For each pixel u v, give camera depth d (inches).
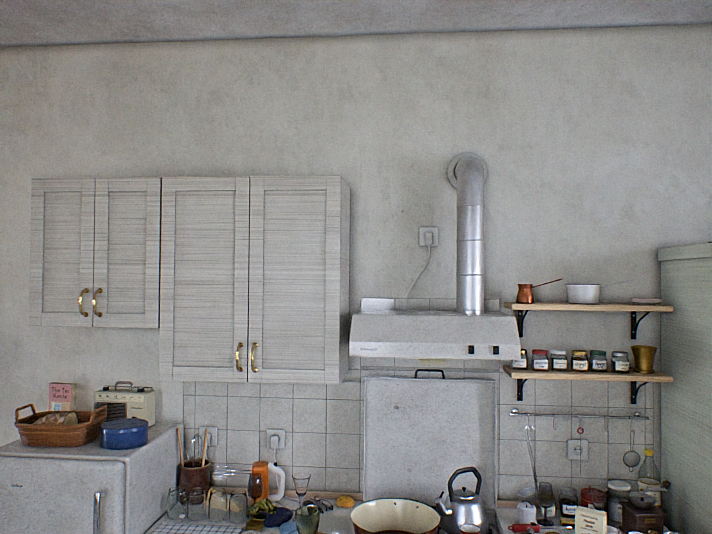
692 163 92.94
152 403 95.49
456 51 97.01
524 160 95.55
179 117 101.53
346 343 94.12
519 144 95.68
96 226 88.87
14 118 104.58
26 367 103.39
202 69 101.30
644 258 93.37
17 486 77.59
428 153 97.13
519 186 95.54
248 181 86.66
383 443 94.62
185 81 101.56
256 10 89.76
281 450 98.40
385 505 84.89
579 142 94.74
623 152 94.02
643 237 93.45
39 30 97.77
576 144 94.78
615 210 93.96
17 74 104.70
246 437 99.04
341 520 88.20
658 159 93.47
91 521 76.49
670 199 93.16
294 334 85.82
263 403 98.88
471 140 96.47
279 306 86.13
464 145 96.56
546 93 95.42
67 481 76.93
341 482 97.29
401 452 94.24
